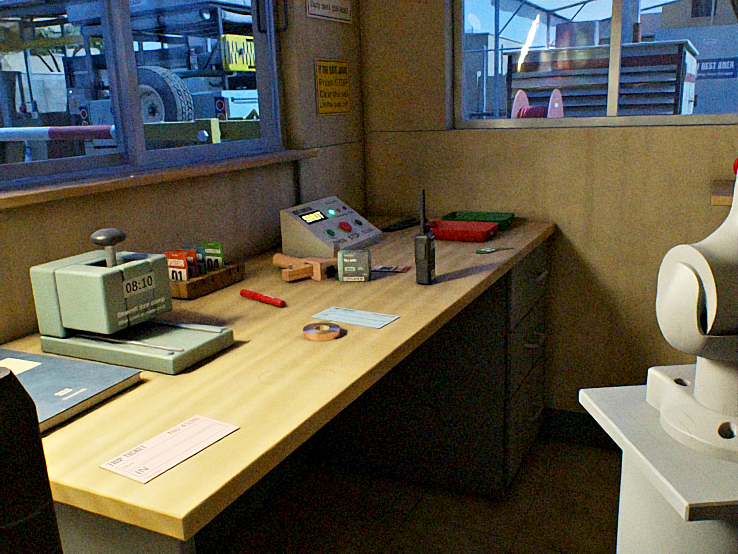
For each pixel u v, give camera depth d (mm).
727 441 449
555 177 2151
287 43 2002
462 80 2284
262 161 1800
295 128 2059
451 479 2064
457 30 2249
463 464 2033
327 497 2073
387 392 2090
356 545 1844
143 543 754
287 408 920
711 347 438
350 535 1887
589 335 2224
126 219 1466
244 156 1864
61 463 799
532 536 1853
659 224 2051
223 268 1556
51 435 869
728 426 458
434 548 1819
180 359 1053
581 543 1816
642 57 4020
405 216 2409
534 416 2087
